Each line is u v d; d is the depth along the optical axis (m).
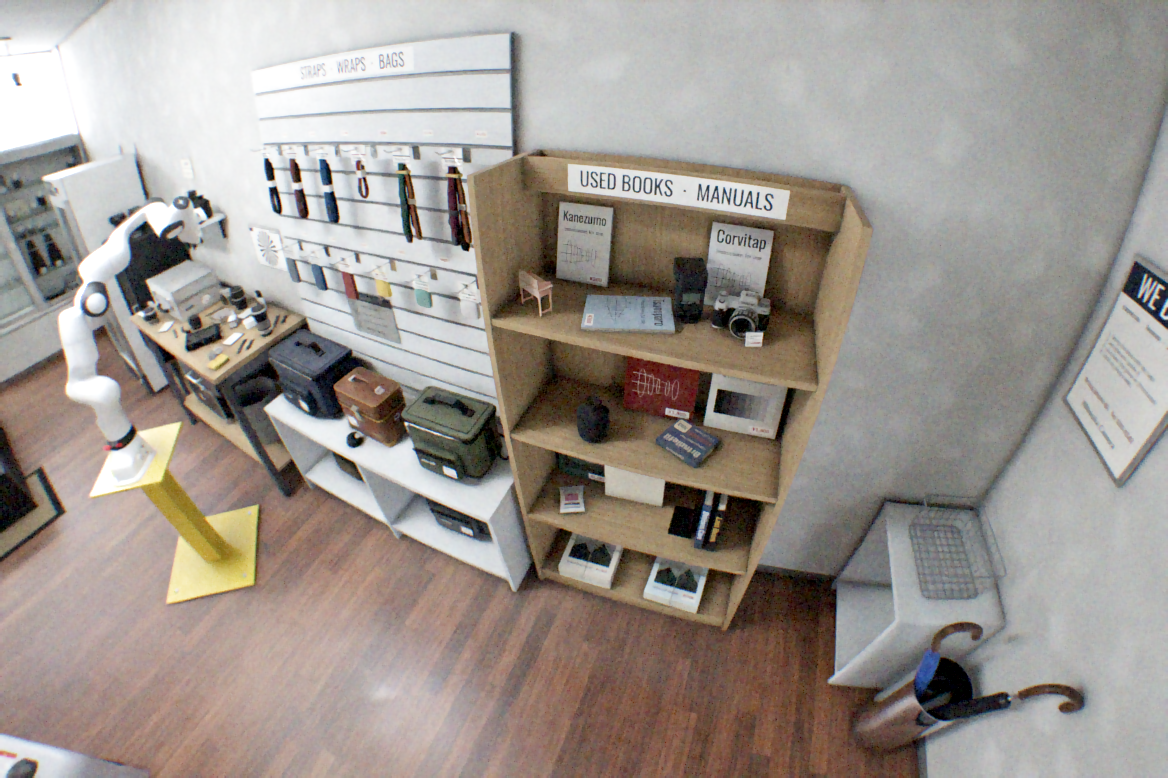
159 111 1.569
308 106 1.239
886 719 0.917
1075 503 0.790
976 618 0.907
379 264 1.446
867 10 0.788
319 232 1.477
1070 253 0.854
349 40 1.121
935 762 0.844
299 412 1.563
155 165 1.781
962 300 0.993
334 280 1.567
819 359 0.906
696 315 1.055
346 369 1.590
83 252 1.545
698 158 1.033
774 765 0.983
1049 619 0.722
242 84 1.315
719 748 1.048
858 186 0.958
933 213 0.930
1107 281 0.841
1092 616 0.598
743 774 0.964
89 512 1.246
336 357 1.547
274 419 1.587
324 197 1.287
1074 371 0.926
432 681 1.165
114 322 1.778
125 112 1.700
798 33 0.851
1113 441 0.708
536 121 1.095
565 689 1.218
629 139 1.056
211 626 1.072
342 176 1.324
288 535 1.549
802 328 1.054
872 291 1.054
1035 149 0.792
